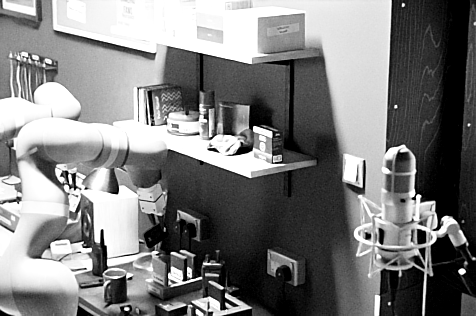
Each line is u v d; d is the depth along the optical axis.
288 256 3.439
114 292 3.534
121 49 4.172
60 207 2.997
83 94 4.482
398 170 1.745
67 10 4.465
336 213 3.264
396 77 3.009
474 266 1.810
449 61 3.126
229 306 3.357
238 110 3.469
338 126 3.198
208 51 3.218
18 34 4.911
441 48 3.095
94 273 3.806
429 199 3.160
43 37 4.708
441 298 3.326
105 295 3.505
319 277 3.377
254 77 3.500
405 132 3.077
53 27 4.615
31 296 2.922
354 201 3.189
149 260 3.895
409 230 1.782
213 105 3.467
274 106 3.436
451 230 1.794
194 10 3.411
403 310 3.231
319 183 3.309
